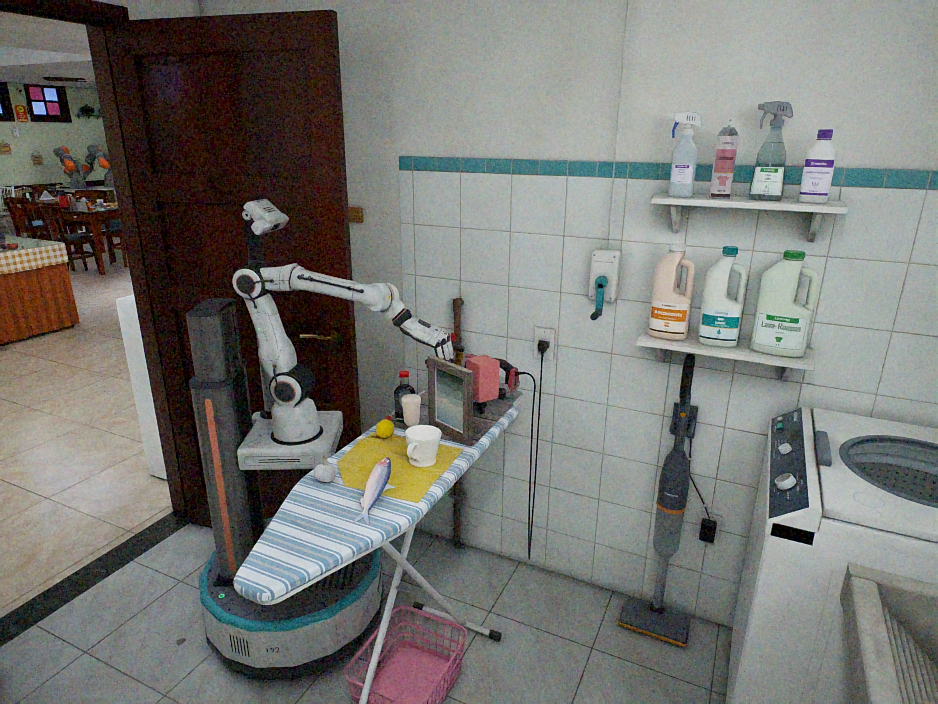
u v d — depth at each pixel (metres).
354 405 2.363
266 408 2.161
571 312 2.179
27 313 5.294
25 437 3.636
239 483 1.995
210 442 1.922
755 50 1.718
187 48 2.093
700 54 1.779
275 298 2.312
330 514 1.444
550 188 2.079
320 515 1.440
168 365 2.571
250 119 2.124
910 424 1.779
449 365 1.732
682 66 1.808
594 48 1.897
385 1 2.145
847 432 1.728
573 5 1.887
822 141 1.617
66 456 3.429
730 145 1.704
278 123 2.099
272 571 1.255
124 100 2.228
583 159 2.011
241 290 1.853
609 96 1.920
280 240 2.242
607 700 1.978
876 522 1.340
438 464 1.664
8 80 9.230
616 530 2.364
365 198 2.422
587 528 2.418
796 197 1.774
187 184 2.265
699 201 1.731
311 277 1.830
